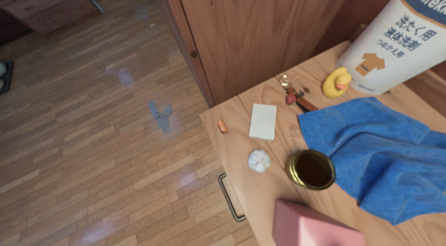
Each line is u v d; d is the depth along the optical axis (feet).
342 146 0.963
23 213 3.985
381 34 0.858
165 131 4.235
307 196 0.947
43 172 4.351
